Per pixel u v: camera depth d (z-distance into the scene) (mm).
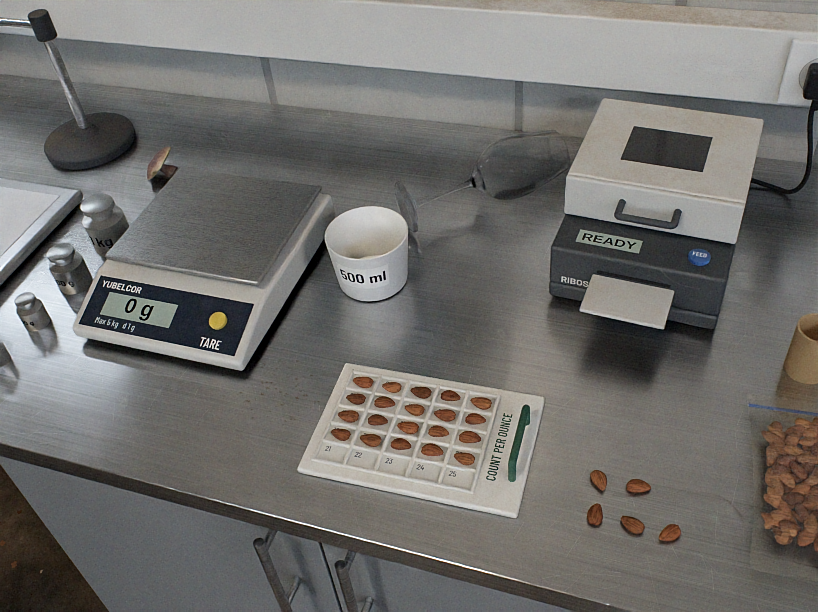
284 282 1009
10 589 1806
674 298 921
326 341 984
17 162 1316
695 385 891
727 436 842
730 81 1049
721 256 904
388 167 1220
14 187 1230
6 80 1512
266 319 980
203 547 1041
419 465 840
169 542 1065
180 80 1411
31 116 1413
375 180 1200
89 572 1250
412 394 905
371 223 1049
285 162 1252
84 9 1302
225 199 1084
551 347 947
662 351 928
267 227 1035
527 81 1142
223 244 1019
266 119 1342
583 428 864
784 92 1027
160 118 1373
